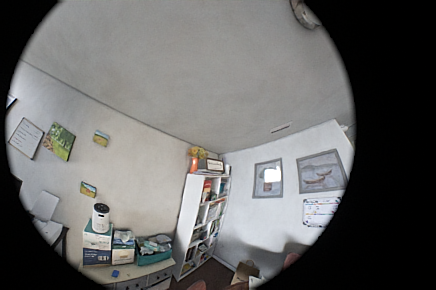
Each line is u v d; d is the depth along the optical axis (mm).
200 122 839
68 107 432
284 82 230
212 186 1102
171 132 1148
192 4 102
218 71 375
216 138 1094
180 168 1158
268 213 407
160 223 673
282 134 667
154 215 697
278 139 788
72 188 277
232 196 1053
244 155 1265
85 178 425
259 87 357
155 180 909
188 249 402
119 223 417
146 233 504
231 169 1364
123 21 141
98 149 631
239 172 1201
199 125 889
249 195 824
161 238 480
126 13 110
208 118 761
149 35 235
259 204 601
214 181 1123
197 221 706
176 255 350
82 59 243
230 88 448
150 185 851
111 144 744
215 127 869
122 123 885
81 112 559
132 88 565
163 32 226
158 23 183
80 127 530
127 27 175
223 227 754
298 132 488
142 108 781
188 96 584
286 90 257
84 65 293
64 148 333
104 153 665
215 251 450
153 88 557
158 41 269
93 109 674
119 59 338
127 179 727
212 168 1217
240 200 893
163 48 305
